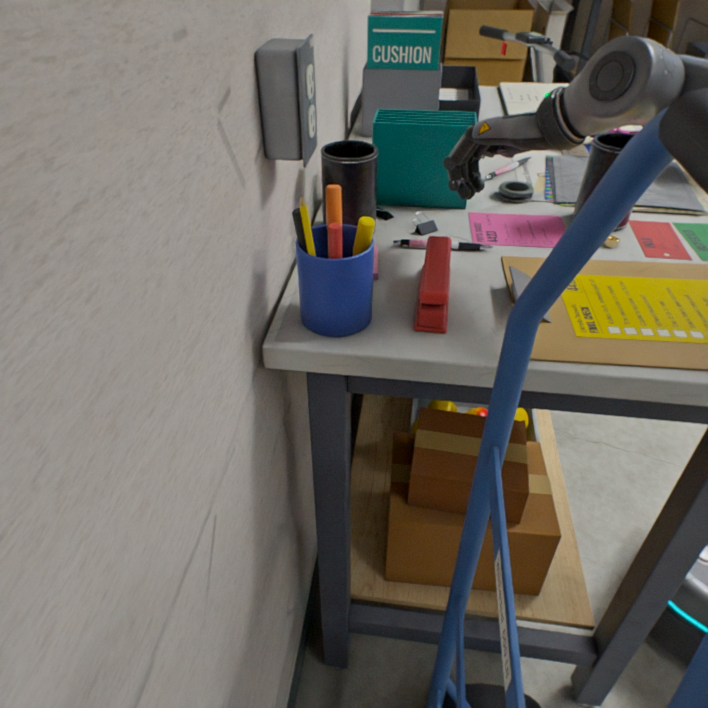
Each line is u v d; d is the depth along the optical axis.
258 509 0.723
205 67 0.442
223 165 0.497
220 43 0.469
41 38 0.257
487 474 0.574
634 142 0.313
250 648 0.745
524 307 0.444
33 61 0.253
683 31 4.491
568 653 1.050
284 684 1.027
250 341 0.624
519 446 1.023
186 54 0.406
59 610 0.307
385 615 1.093
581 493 1.578
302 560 1.112
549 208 0.918
